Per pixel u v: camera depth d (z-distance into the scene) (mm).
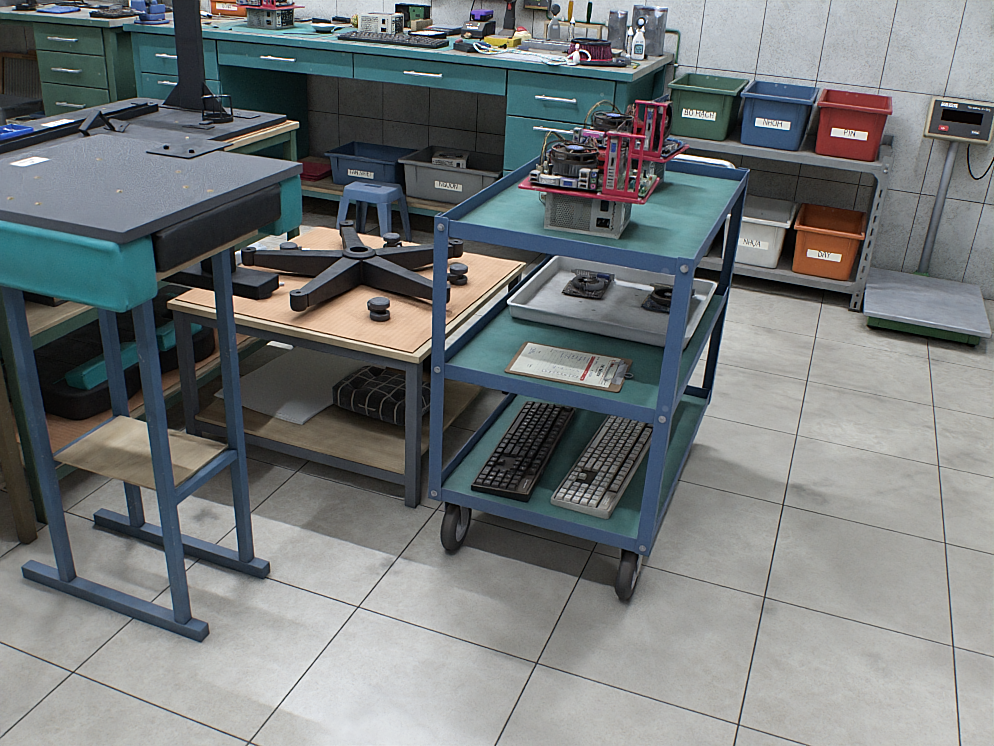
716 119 3585
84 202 1440
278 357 2756
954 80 3583
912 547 2239
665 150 2048
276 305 2306
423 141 4525
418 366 2118
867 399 2954
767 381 3036
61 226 1356
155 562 2045
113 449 1848
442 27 4078
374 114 4561
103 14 4125
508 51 3594
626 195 1723
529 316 2182
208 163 1691
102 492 2275
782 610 2008
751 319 3515
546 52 3696
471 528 2225
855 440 2708
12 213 1383
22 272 1410
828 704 1763
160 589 1965
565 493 2059
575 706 1732
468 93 4342
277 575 2029
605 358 2018
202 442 1891
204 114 2646
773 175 3987
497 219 1878
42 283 1406
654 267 1653
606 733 1677
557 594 2022
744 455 2599
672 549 2189
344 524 2212
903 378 3111
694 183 2232
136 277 1369
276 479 2370
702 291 2398
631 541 1908
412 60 3597
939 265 3883
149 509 2223
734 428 2737
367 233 4210
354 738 1637
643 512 1865
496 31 4174
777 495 2421
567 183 1749
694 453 2595
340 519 2230
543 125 3512
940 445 2706
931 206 3801
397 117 4523
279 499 2291
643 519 1872
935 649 1914
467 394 2629
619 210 1778
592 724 1694
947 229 3814
